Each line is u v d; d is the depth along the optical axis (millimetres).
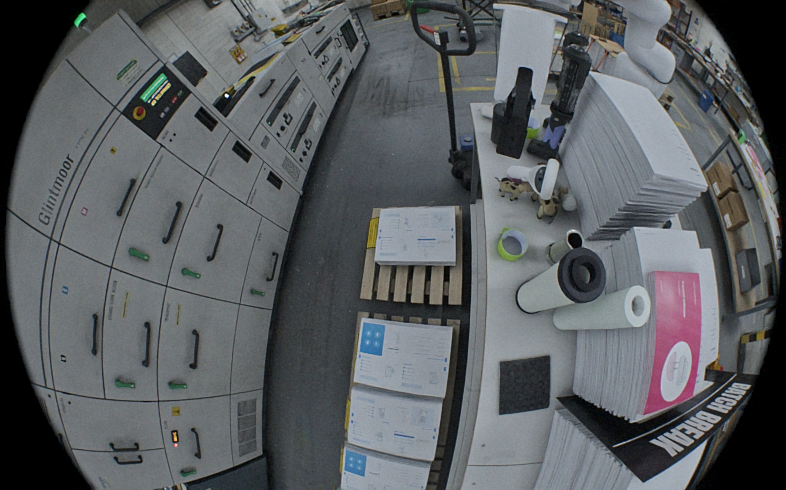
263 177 1393
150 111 534
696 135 876
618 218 313
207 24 1591
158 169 662
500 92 168
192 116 784
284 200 1624
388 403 899
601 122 294
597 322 240
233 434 907
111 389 295
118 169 448
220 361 990
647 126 202
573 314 315
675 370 110
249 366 1202
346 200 1800
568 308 346
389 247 1259
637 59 204
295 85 1582
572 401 298
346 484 744
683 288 144
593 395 248
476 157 909
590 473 127
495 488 282
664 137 183
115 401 288
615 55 1065
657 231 199
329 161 2041
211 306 995
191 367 781
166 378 622
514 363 393
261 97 1259
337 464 1061
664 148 180
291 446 1172
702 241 712
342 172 1933
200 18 1412
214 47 1930
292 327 1528
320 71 1898
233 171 1138
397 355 969
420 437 799
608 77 260
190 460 526
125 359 431
